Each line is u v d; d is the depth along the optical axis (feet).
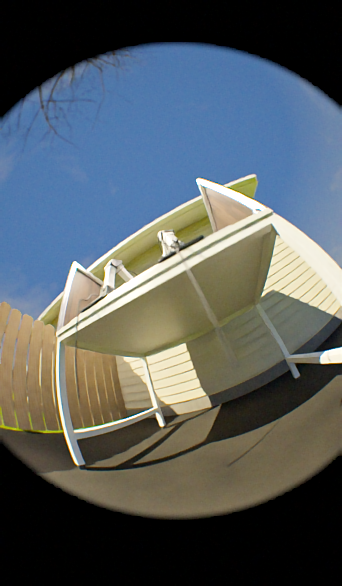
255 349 3.881
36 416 1.121
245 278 2.314
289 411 1.082
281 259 5.042
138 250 8.967
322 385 1.026
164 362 4.968
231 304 3.037
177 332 3.301
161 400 4.099
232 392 3.433
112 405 3.826
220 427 1.751
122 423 1.732
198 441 1.417
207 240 1.481
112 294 1.692
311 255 0.899
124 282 8.633
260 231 1.333
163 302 2.042
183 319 2.769
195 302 2.360
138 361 5.408
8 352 1.548
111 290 2.324
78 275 3.330
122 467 0.646
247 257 1.855
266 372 3.318
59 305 9.684
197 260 1.433
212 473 0.459
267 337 3.903
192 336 3.784
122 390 4.839
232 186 6.997
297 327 3.522
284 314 3.983
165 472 0.597
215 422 2.098
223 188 2.037
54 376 2.635
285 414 1.076
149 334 2.871
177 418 3.217
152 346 3.669
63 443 0.871
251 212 1.786
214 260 1.472
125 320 2.117
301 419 0.698
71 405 2.437
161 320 2.494
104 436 1.890
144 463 0.829
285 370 3.032
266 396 2.253
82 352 4.327
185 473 0.547
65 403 1.151
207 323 3.505
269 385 2.880
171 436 1.884
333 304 3.038
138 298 1.562
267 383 3.158
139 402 4.296
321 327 3.011
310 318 3.388
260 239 1.640
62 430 1.535
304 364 2.522
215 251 1.395
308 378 1.646
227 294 2.548
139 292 1.543
